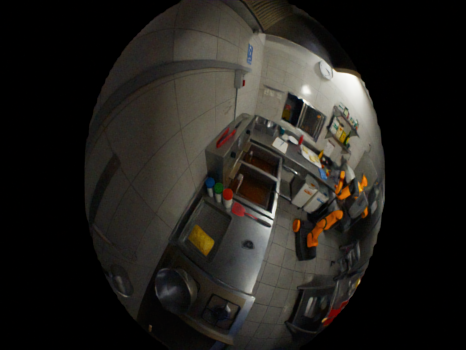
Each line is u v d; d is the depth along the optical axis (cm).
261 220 70.3
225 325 29.2
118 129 11.4
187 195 61.2
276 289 98.0
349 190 48.4
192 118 43.3
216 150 63.5
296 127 143.9
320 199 130.3
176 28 8.9
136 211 24.7
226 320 31.9
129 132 16.0
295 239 144.3
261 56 89.7
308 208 157.8
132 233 22.2
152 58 10.9
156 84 18.3
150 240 33.8
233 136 74.3
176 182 47.6
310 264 113.0
